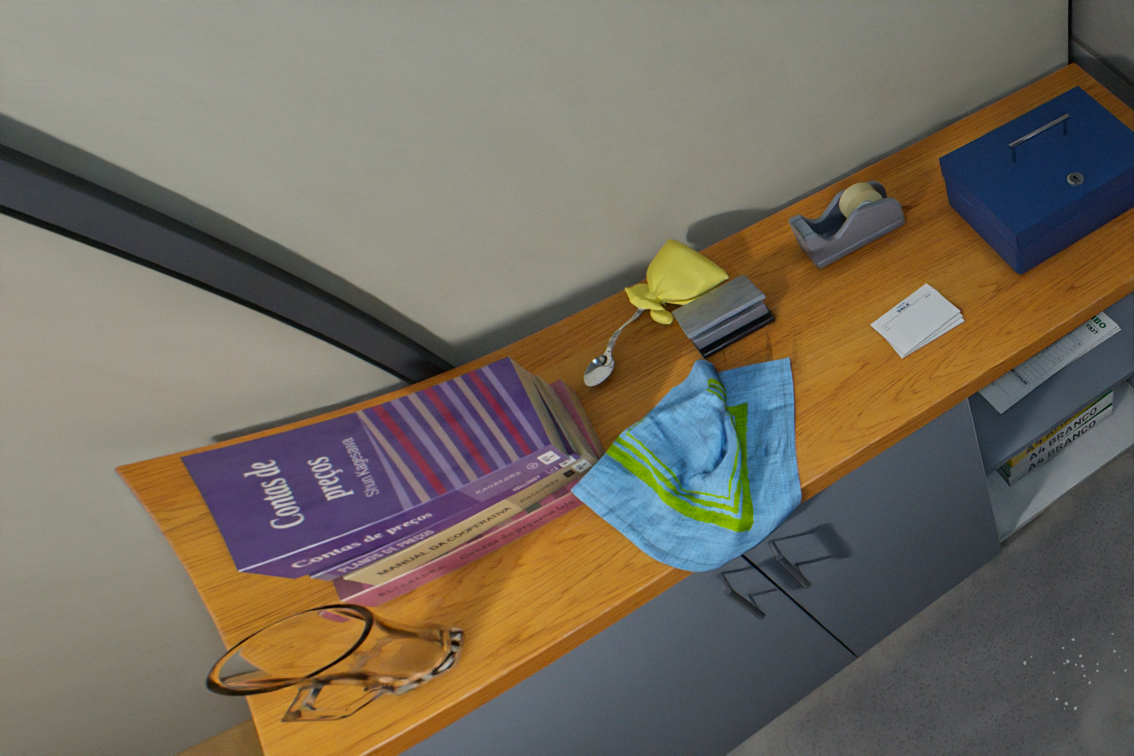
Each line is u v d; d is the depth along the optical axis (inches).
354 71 31.75
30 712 45.86
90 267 33.47
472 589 33.62
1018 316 41.06
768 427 37.51
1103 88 50.09
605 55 35.02
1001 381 55.32
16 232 32.50
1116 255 43.20
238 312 35.54
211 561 34.53
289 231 34.17
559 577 33.85
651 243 42.85
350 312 36.04
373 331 36.73
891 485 43.18
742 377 38.90
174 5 29.89
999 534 63.74
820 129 44.63
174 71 30.71
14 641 42.82
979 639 63.73
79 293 33.91
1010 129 43.26
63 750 48.27
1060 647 63.46
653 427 36.39
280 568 30.31
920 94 47.43
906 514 47.04
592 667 36.97
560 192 37.88
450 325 39.40
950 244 43.48
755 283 41.96
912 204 44.95
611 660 37.58
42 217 31.34
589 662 36.51
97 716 47.47
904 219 43.85
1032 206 40.42
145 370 36.10
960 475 48.03
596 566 34.10
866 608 53.51
